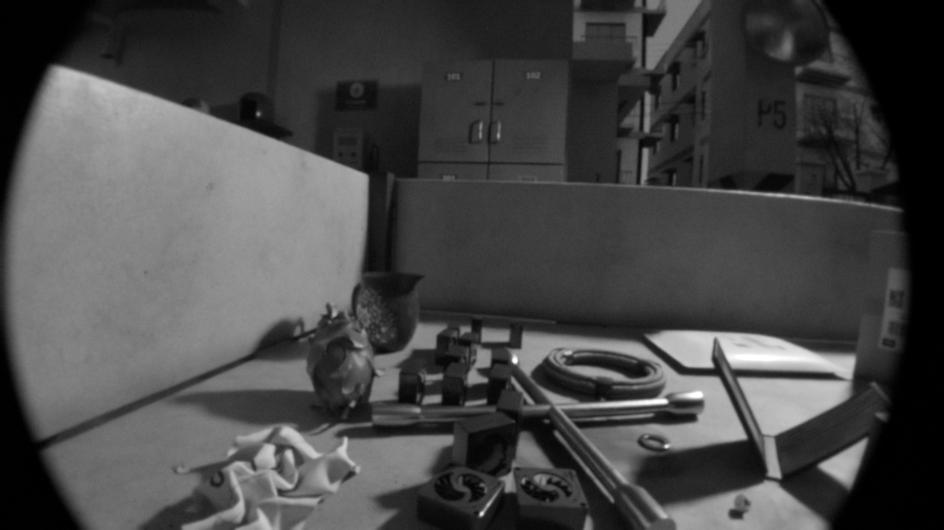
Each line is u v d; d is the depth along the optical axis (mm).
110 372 337
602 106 3899
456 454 299
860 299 763
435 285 947
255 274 548
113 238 336
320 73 2571
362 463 315
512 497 278
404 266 958
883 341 503
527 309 910
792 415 420
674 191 829
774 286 802
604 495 285
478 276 925
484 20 2343
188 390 423
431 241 940
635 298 863
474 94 1965
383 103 2505
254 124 2344
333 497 269
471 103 1971
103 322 329
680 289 843
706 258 827
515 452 329
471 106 1973
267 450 277
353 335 425
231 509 211
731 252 816
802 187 5709
